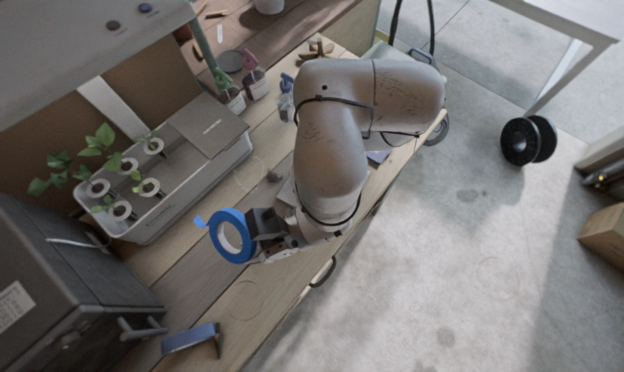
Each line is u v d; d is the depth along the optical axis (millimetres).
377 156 788
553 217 1681
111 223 625
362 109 297
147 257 667
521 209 1697
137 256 667
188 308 624
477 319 1433
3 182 559
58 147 595
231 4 1097
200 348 592
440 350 1370
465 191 1736
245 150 750
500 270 1540
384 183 768
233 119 695
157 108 720
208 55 757
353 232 1361
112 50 367
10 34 369
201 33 703
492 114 1998
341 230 479
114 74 593
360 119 304
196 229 699
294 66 941
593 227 1568
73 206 701
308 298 1452
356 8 1176
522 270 1544
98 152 566
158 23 391
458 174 1785
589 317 1456
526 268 1549
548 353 1381
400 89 291
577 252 1596
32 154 567
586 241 1587
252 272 659
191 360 583
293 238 476
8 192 576
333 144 265
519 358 1367
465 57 2232
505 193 1739
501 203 1709
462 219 1658
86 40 370
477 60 2222
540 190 1755
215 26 1041
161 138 710
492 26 2400
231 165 741
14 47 360
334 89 283
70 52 360
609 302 1490
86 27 380
